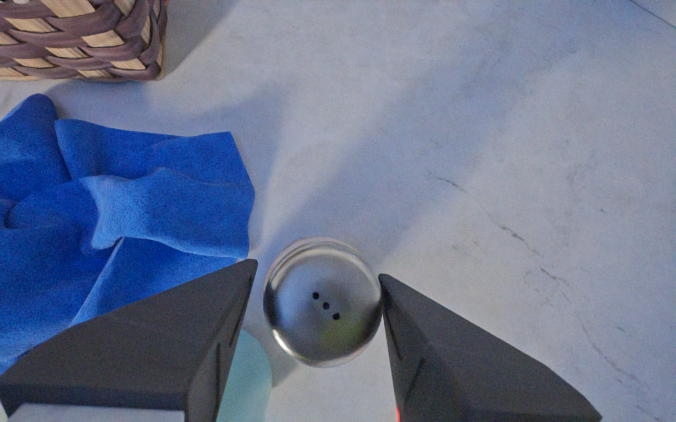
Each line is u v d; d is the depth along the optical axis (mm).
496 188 215
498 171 218
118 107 195
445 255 202
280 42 217
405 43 229
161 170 153
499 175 218
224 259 183
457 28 237
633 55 252
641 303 212
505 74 234
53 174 165
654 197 229
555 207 218
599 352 202
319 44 221
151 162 175
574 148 229
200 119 200
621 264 216
